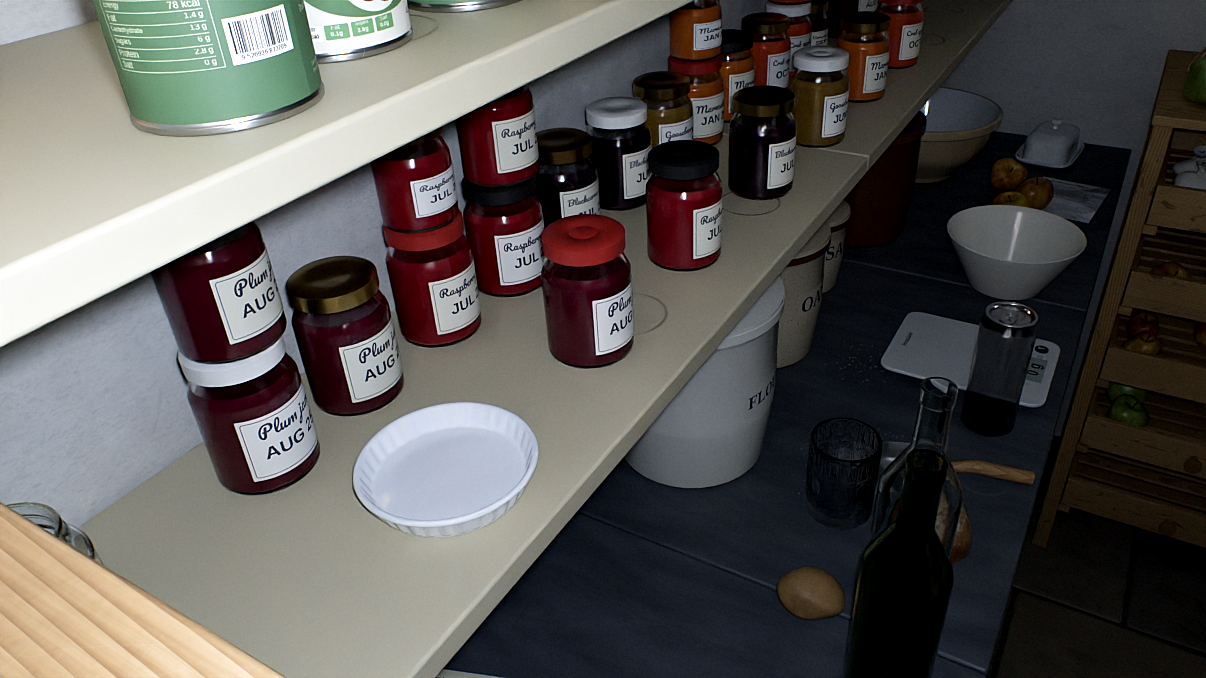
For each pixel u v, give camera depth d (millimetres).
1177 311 1622
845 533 1021
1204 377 1654
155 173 308
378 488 599
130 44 322
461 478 603
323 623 514
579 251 659
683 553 1013
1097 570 1962
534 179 788
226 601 532
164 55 321
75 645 176
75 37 488
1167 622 1838
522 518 578
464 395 695
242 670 169
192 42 320
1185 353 1809
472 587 531
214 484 621
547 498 592
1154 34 1798
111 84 405
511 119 732
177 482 625
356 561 554
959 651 881
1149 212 1567
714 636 911
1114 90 1884
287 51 342
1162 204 1549
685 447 1047
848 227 1581
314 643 503
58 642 177
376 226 776
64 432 575
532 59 441
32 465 562
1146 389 1722
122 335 594
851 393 1242
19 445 552
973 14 1581
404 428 638
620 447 645
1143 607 1872
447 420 650
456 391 700
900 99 1221
